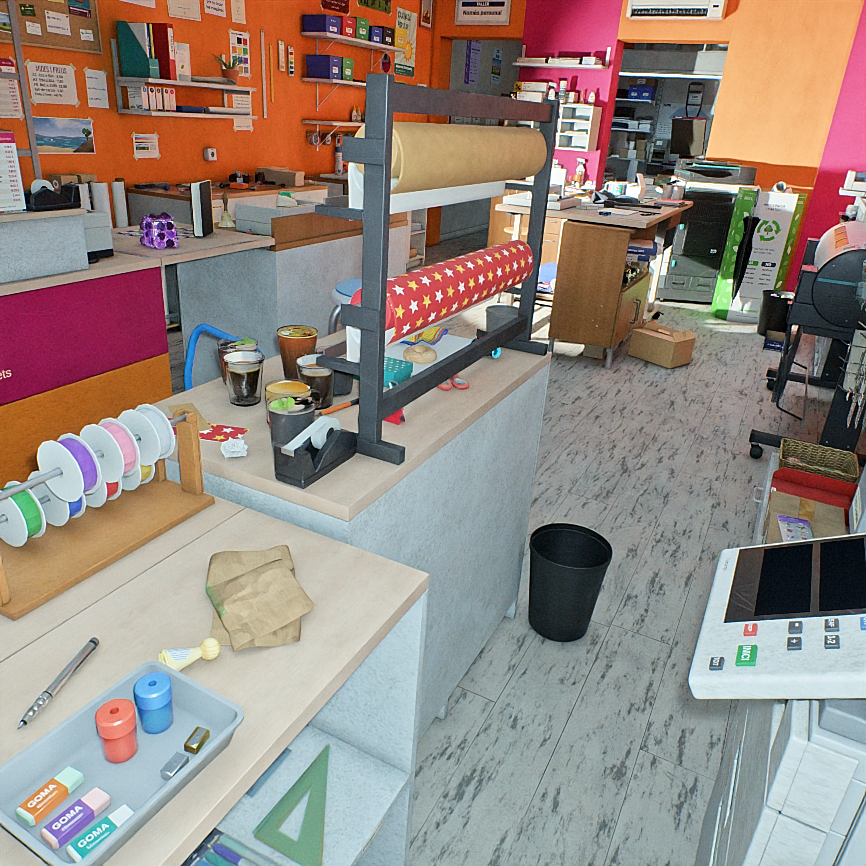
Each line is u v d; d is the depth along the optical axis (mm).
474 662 2086
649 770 1772
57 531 1061
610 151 9483
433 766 1744
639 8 6539
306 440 1208
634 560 2629
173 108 4667
